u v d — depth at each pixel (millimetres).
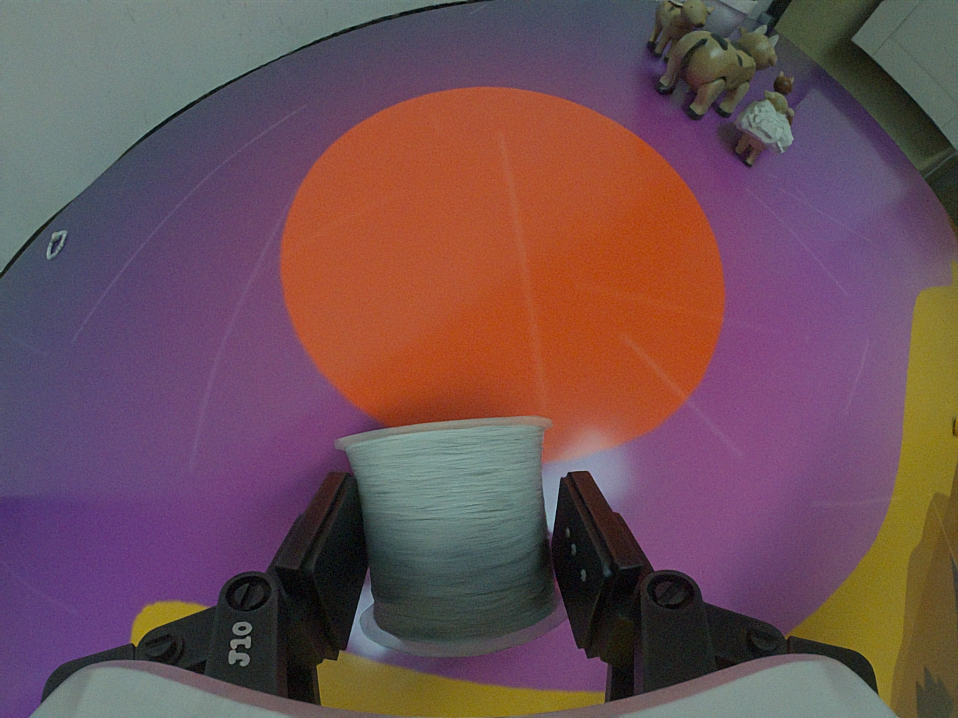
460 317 152
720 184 194
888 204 251
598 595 61
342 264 155
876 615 121
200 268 150
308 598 56
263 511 125
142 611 102
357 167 171
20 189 116
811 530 137
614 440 143
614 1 295
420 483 81
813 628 121
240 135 178
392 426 138
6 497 98
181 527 117
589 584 67
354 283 153
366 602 119
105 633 92
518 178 176
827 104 313
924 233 259
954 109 256
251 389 137
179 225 157
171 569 111
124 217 157
